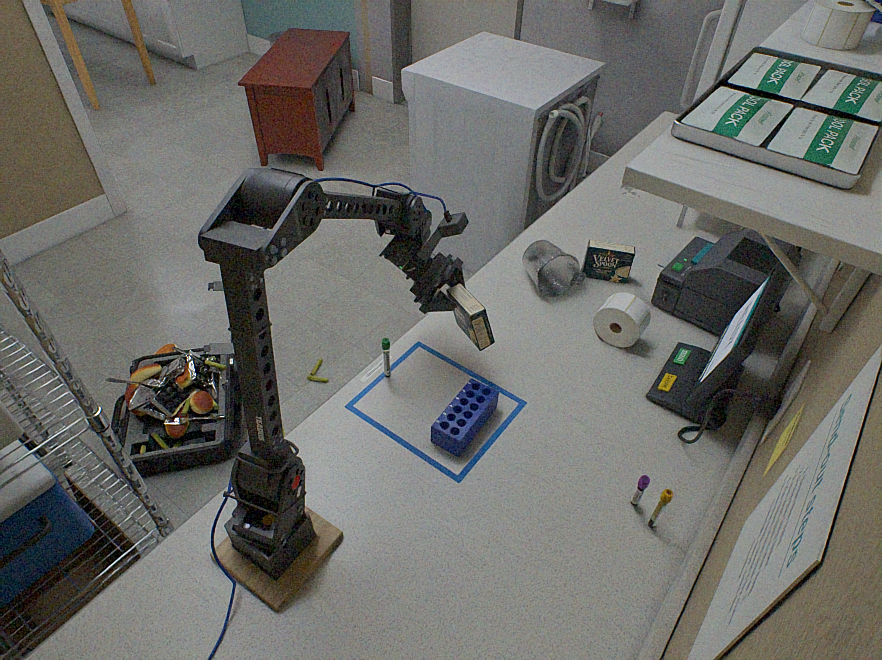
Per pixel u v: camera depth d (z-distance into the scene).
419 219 1.080
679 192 0.718
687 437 1.119
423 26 3.945
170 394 2.107
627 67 3.142
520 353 1.266
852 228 0.653
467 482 1.039
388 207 0.968
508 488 1.032
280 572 0.893
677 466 1.073
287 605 0.883
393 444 1.092
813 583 0.327
